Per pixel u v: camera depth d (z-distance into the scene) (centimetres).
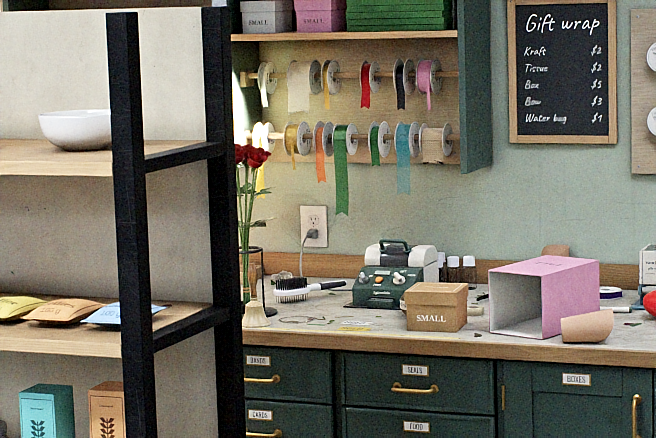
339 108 487.0
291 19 481.5
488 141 467.9
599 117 458.9
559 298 406.5
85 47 315.3
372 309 446.5
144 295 276.8
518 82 466.2
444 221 481.1
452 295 412.5
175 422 319.1
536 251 471.9
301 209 496.9
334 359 426.8
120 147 272.9
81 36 315.3
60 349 282.8
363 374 418.1
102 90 315.2
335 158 470.3
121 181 273.7
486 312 437.7
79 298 320.4
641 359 387.5
